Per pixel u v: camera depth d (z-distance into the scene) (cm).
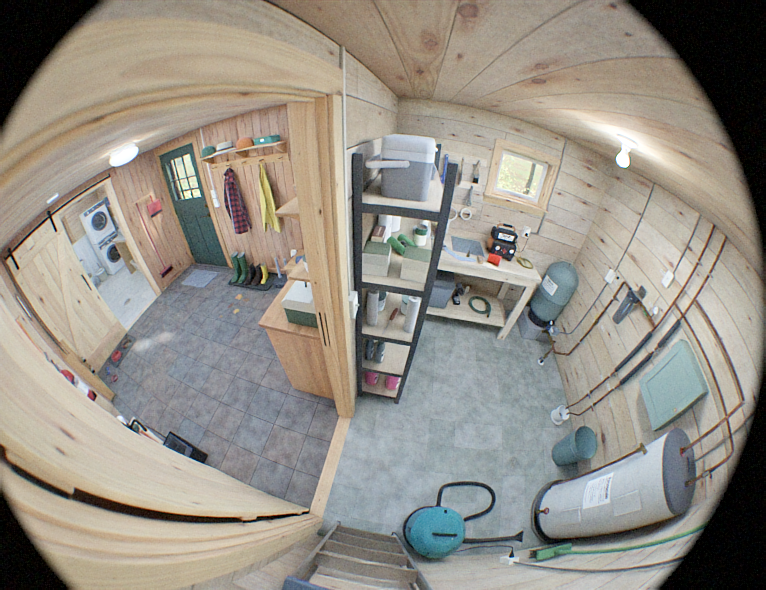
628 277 116.2
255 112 174.1
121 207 192.6
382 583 49.5
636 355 99.4
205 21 8.5
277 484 141.1
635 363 99.0
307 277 106.0
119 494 15.5
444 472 149.1
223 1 7.8
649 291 91.1
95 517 7.7
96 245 294.6
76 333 148.2
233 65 15.4
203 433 162.5
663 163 28.3
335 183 60.0
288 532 61.1
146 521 17.8
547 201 171.4
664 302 74.6
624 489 46.3
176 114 75.2
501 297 260.8
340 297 90.5
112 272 348.4
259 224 274.9
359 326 132.6
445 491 138.0
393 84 95.0
